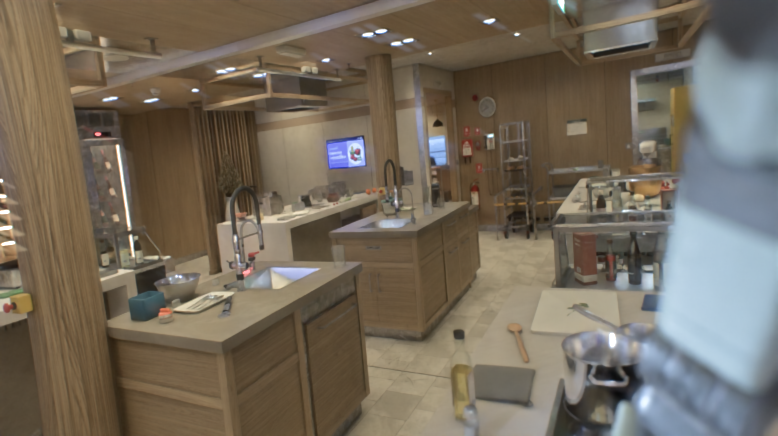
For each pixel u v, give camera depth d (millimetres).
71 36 3167
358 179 7903
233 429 2144
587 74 7518
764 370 309
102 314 2443
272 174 8789
